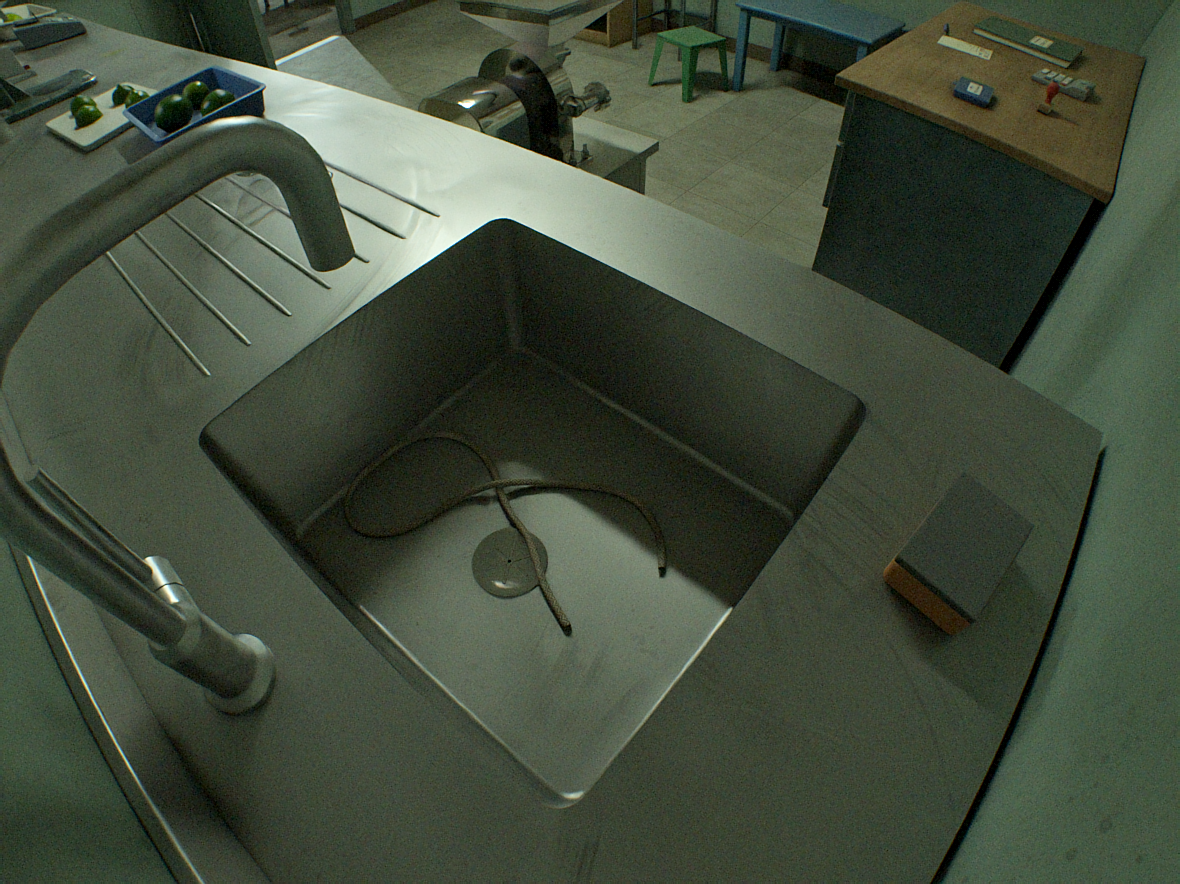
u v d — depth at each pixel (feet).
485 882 0.917
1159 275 1.591
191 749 1.035
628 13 10.146
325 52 11.303
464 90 3.869
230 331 1.740
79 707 0.861
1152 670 0.704
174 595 1.026
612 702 1.636
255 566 1.281
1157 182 2.149
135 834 0.724
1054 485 1.336
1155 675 0.691
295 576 1.267
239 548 1.307
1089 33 6.308
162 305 1.845
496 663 1.708
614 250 1.882
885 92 3.776
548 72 3.990
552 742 1.575
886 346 1.619
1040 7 6.488
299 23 13.118
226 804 0.977
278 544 1.313
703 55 10.090
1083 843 0.622
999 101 3.839
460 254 1.977
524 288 2.192
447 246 1.925
